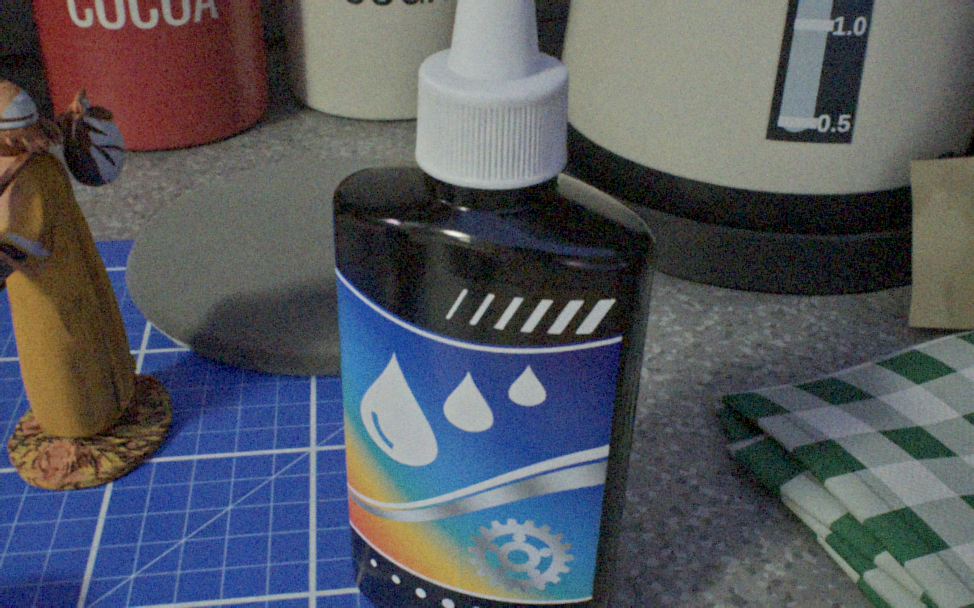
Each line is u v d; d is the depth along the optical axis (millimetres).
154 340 317
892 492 253
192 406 290
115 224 385
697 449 285
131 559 242
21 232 225
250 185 389
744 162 344
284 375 304
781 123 335
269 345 302
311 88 476
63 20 413
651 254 171
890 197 353
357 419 202
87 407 258
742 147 342
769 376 315
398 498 202
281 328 309
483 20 157
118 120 430
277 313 316
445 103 160
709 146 346
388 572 216
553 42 574
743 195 349
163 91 426
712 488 272
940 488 255
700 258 353
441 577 207
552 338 172
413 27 452
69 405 254
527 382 177
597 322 171
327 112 477
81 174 238
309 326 310
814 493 258
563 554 198
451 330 175
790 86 330
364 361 192
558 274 166
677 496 269
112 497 259
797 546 255
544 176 166
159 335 319
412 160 189
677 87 344
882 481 256
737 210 353
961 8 333
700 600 240
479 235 166
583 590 204
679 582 245
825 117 334
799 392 297
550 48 566
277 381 301
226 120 447
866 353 327
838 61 326
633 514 263
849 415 283
